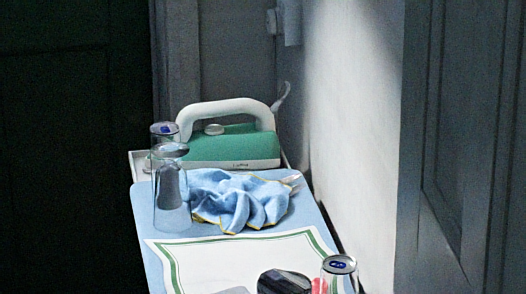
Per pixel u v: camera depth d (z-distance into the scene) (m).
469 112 1.224
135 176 2.669
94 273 3.473
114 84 3.246
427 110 1.344
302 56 2.743
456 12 1.248
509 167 1.104
